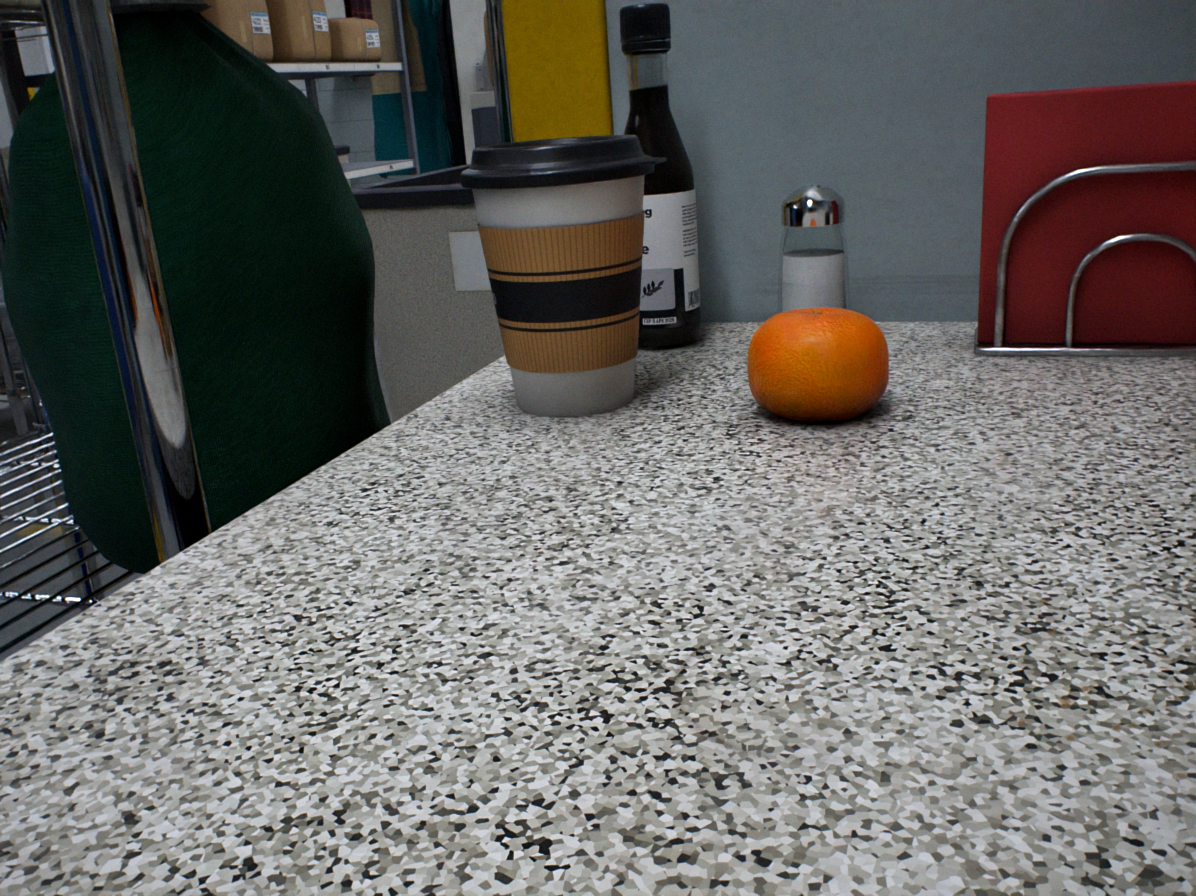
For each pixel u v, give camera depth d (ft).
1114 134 1.732
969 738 0.821
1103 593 1.024
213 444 2.067
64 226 2.010
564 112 2.300
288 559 1.248
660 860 0.717
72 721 0.941
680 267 2.040
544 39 2.264
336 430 2.145
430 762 0.843
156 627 1.105
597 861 0.721
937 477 1.342
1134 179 1.743
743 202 2.258
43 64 17.110
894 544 1.164
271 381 2.067
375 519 1.348
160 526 1.574
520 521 1.306
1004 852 0.700
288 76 12.650
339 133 24.308
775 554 1.162
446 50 19.048
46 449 3.482
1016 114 1.768
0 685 1.012
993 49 2.021
